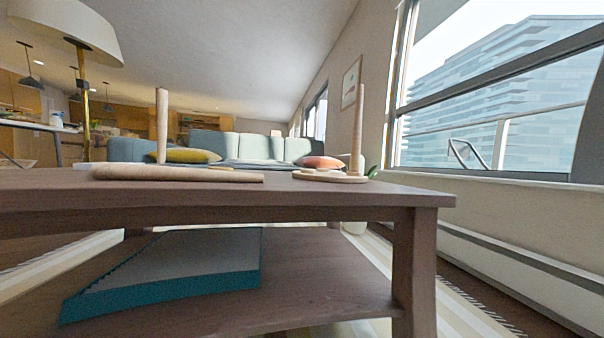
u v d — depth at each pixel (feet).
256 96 16.019
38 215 0.873
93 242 2.904
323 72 10.082
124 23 8.727
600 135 2.032
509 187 2.352
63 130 7.125
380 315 1.264
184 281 1.276
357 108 1.732
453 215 2.894
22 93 16.004
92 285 1.276
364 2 6.098
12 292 2.050
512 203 2.328
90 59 4.362
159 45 9.877
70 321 1.175
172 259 1.527
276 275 1.534
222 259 1.536
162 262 1.480
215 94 16.229
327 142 8.781
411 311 1.251
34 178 0.995
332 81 8.548
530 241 2.220
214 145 5.780
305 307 1.230
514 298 2.292
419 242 1.228
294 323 1.138
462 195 2.786
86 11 3.742
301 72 11.327
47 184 0.842
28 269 2.373
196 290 1.295
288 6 6.794
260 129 25.199
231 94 15.938
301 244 2.123
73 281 1.497
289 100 16.532
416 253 1.226
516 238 2.305
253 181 1.165
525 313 2.100
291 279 1.494
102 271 1.584
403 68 4.400
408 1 4.417
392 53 4.512
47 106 18.969
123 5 7.780
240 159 5.426
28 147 11.586
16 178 0.984
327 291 1.387
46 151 12.227
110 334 1.082
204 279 1.302
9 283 2.179
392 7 4.691
